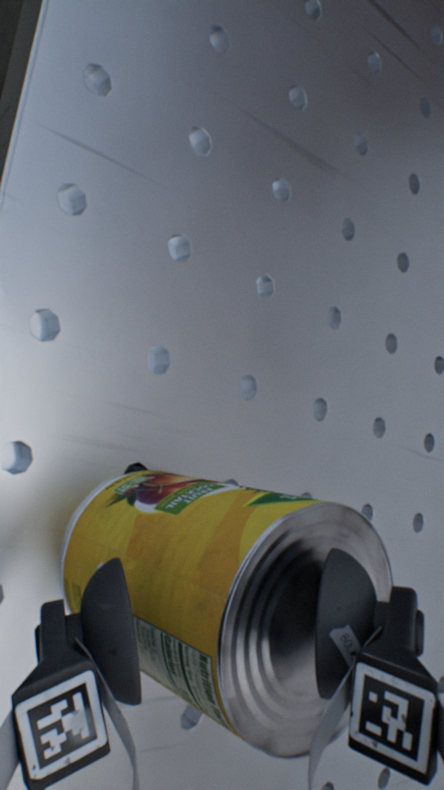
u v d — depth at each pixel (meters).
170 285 0.274
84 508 0.247
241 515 0.189
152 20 0.266
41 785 0.136
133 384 0.263
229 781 0.299
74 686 0.141
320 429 0.335
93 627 0.162
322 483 0.337
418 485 0.393
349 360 0.350
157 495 0.226
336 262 0.342
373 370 0.363
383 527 0.371
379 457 0.368
